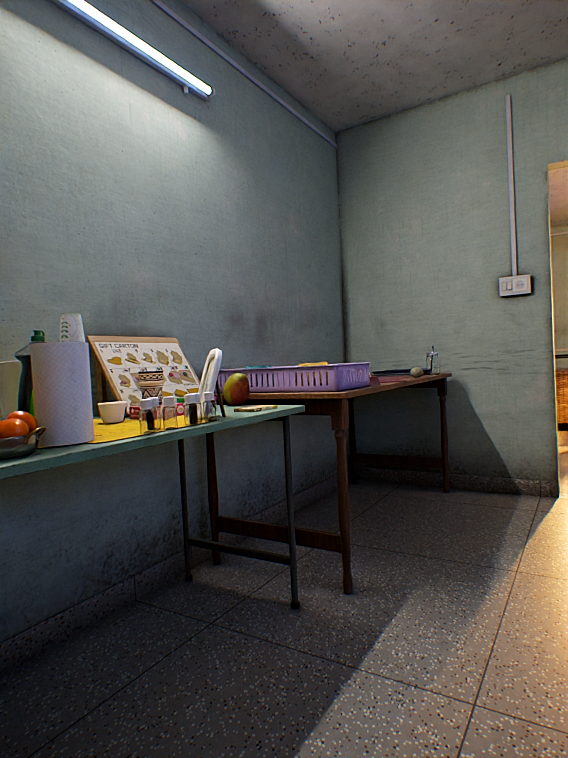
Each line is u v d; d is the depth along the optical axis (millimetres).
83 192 1825
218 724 1263
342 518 1910
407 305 3486
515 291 3081
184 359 2104
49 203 1709
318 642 1608
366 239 3623
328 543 1964
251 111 2775
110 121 1939
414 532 2570
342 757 1138
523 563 2128
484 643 1556
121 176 1978
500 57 2877
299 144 3238
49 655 1612
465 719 1237
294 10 2408
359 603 1852
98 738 1235
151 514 2061
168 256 2189
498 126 3121
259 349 2774
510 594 1862
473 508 2918
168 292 2182
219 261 2493
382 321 3590
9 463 918
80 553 1772
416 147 3398
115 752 1187
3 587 1537
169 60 2145
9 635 1548
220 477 2451
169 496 2151
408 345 3496
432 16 2500
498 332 3181
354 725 1235
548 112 2972
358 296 3678
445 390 3244
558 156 2956
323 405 1945
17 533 1580
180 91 2287
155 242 2125
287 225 3075
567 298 6867
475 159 3202
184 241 2280
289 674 1451
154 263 2116
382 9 2432
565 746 1137
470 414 3297
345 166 3682
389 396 3589
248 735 1220
